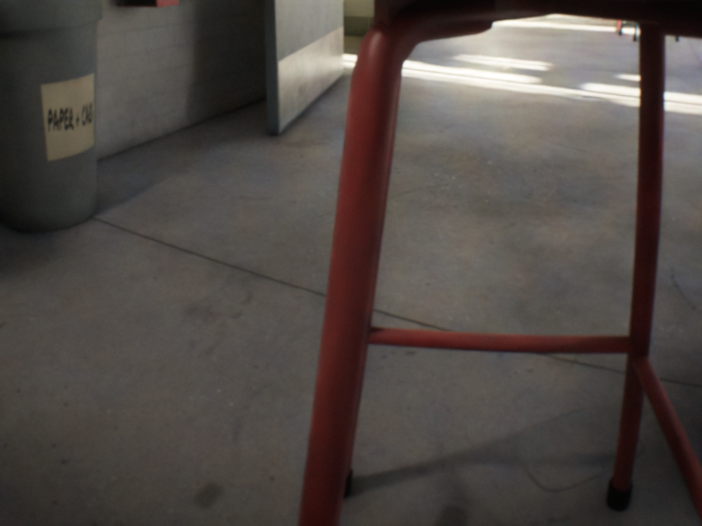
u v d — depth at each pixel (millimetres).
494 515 553
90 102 1291
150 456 649
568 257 1084
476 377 776
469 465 625
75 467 623
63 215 1255
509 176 1517
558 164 1585
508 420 690
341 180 268
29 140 1191
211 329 909
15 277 1050
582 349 497
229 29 2244
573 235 1171
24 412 706
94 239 1216
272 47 1887
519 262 1081
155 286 1035
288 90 2009
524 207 1323
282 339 883
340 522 560
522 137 1838
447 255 1125
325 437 267
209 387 775
